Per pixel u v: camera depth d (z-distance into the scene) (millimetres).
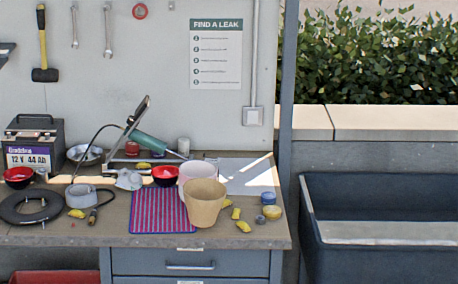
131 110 2695
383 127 2713
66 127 2734
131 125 2503
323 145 2747
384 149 2742
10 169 2495
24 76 2662
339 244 2274
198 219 2180
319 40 3251
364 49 3149
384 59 3168
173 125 2711
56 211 2262
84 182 2499
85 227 2210
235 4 2521
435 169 2765
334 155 2762
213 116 2689
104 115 2708
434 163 2755
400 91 3289
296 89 3274
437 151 2735
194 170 2406
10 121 2735
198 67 2614
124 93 2670
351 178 2747
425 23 3627
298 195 2836
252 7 2522
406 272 2298
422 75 3244
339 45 3279
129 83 2653
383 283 2319
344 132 2717
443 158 2745
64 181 2508
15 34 2600
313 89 3310
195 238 2142
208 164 2384
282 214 2275
